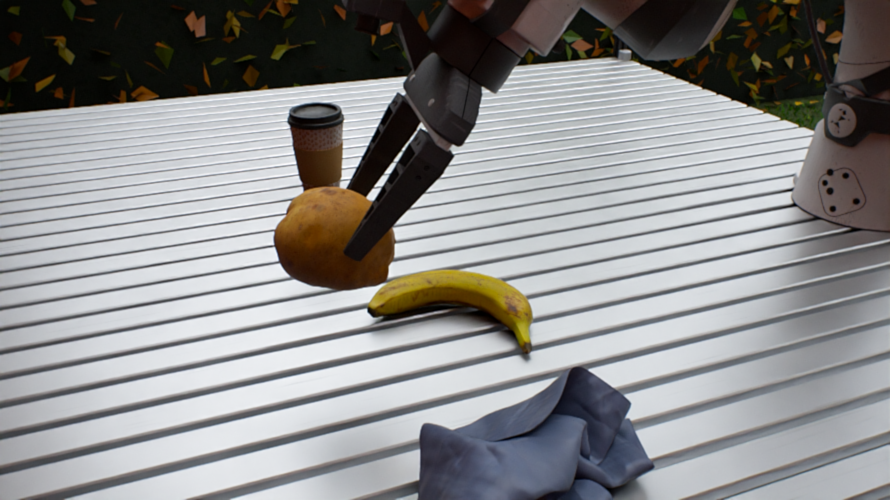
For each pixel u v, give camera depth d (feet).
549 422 1.594
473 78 1.648
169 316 2.245
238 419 1.871
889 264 2.571
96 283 2.415
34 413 1.852
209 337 2.170
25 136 3.670
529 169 3.317
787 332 2.186
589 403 1.694
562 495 1.487
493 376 1.994
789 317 2.292
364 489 1.636
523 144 3.621
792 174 3.295
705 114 4.043
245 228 2.777
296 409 1.871
